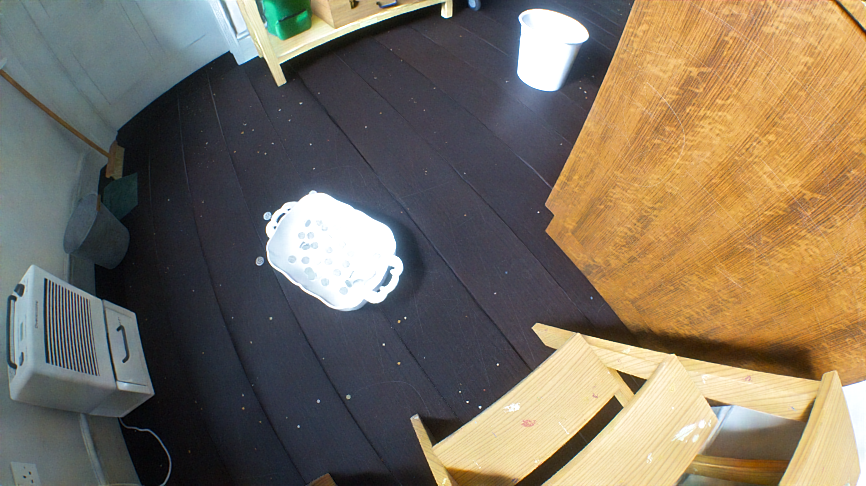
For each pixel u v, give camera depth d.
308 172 1.016
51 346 0.359
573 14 1.548
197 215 0.963
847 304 0.172
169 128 1.207
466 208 0.935
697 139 0.357
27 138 0.557
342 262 0.853
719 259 0.411
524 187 0.964
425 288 0.835
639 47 0.356
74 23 0.634
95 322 0.566
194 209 0.975
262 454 0.641
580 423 0.490
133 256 0.900
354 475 0.628
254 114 1.176
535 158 1.014
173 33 1.150
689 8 0.247
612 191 0.586
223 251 0.897
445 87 1.183
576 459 0.304
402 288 0.836
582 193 0.673
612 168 0.554
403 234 0.904
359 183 0.987
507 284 0.832
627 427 0.307
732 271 0.391
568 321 0.781
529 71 1.128
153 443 0.616
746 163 0.295
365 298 0.749
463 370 0.741
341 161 1.030
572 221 0.760
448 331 0.784
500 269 0.851
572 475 0.289
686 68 0.309
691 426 0.293
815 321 0.237
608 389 0.513
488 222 0.913
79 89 0.888
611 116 0.487
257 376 0.733
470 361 0.750
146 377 0.680
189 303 0.822
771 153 0.249
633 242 0.602
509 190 0.960
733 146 0.304
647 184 0.495
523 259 0.861
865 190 0.118
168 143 1.156
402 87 1.190
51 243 0.652
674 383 0.324
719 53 0.250
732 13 0.198
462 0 1.588
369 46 1.352
